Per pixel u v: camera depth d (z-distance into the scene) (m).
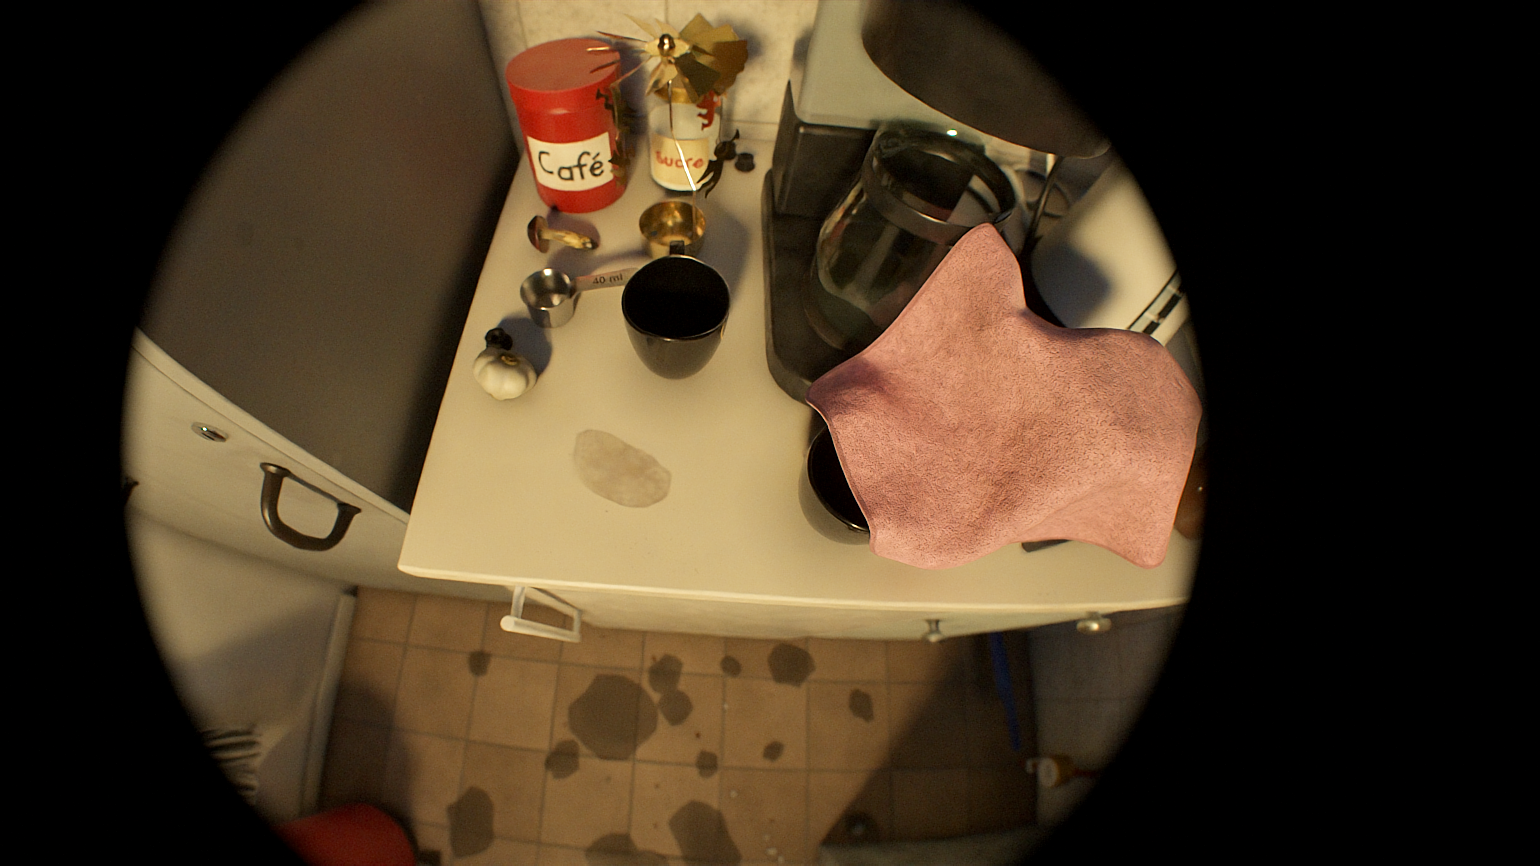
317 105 0.237
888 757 1.027
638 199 0.490
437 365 0.423
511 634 1.148
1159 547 0.208
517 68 0.380
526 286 0.410
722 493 0.360
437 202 0.394
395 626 1.153
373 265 0.318
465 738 1.052
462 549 0.344
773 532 0.347
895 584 0.331
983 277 0.248
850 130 0.343
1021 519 0.232
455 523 0.352
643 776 1.023
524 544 0.345
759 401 0.391
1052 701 0.994
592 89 0.369
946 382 0.291
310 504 0.388
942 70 0.175
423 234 0.378
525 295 0.412
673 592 0.333
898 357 0.318
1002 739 1.029
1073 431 0.209
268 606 0.890
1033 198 0.501
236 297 0.208
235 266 0.204
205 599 0.730
